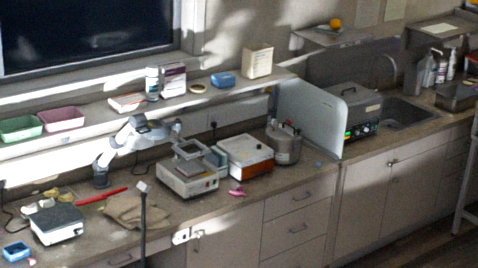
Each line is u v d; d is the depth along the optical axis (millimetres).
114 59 3779
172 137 4029
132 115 3243
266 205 3864
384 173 4543
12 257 3112
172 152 4107
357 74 4923
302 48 4395
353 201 4445
